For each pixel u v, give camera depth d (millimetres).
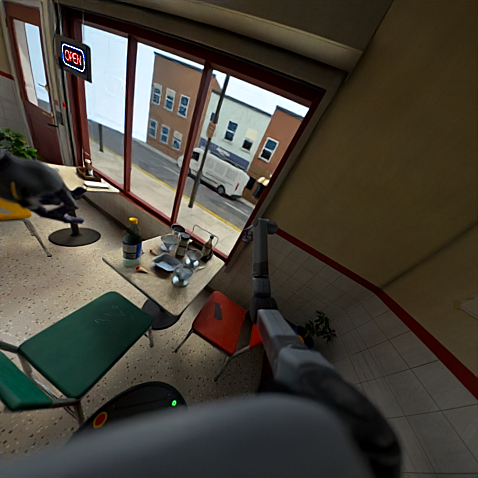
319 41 531
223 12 603
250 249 1191
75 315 602
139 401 599
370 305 915
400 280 831
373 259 870
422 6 475
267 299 485
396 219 755
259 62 698
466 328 501
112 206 1733
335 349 958
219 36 720
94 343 559
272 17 541
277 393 145
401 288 801
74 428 572
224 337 840
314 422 81
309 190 868
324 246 956
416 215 716
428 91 553
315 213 903
